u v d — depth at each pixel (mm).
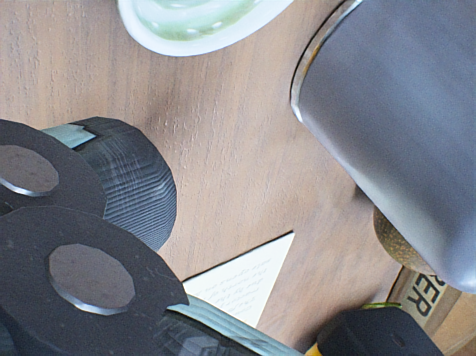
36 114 349
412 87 396
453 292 718
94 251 86
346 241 649
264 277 598
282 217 554
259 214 531
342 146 431
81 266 83
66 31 326
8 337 75
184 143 428
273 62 423
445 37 399
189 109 410
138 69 367
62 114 358
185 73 388
